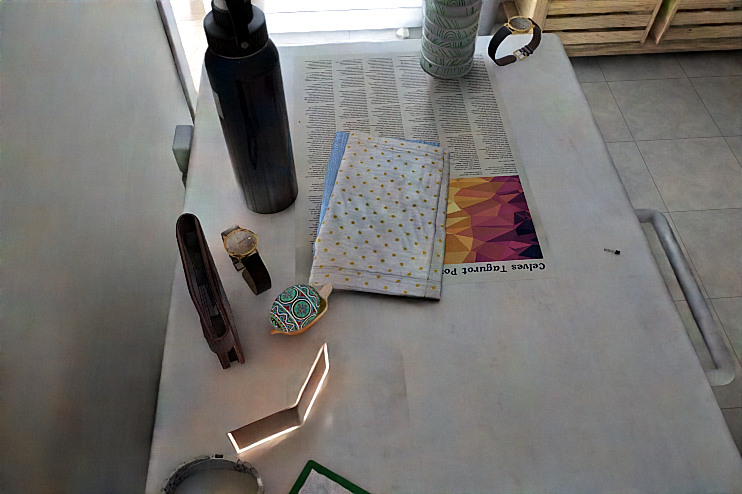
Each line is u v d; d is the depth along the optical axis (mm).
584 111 845
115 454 750
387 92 866
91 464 679
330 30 2358
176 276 683
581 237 716
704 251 1747
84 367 676
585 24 2061
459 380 610
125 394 796
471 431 579
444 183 757
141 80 943
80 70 713
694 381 610
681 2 2020
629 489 549
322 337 637
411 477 554
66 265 646
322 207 730
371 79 883
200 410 590
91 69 746
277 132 638
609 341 636
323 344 632
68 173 664
